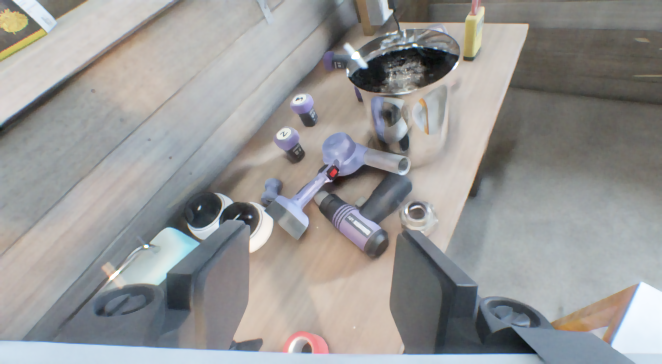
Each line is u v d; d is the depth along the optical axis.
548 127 1.557
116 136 0.549
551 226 1.245
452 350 0.055
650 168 1.259
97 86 0.500
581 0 1.274
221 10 0.654
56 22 0.380
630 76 1.404
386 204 0.516
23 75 0.294
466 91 0.694
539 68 1.625
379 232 0.482
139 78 0.554
